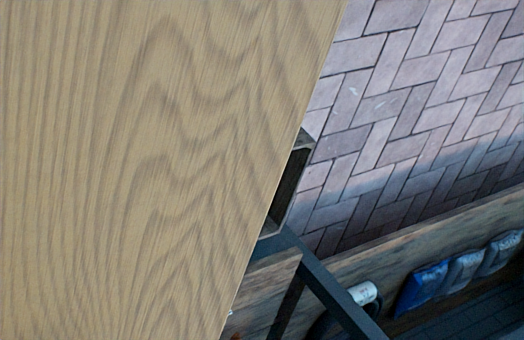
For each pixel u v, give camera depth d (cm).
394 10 209.9
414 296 268.7
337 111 225.2
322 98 216.6
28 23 27.4
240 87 36.3
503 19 246.5
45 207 33.8
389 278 259.6
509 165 326.4
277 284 217.5
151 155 35.7
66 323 40.3
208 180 39.5
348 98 224.2
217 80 35.0
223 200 41.4
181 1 30.8
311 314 241.4
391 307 278.0
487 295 332.7
